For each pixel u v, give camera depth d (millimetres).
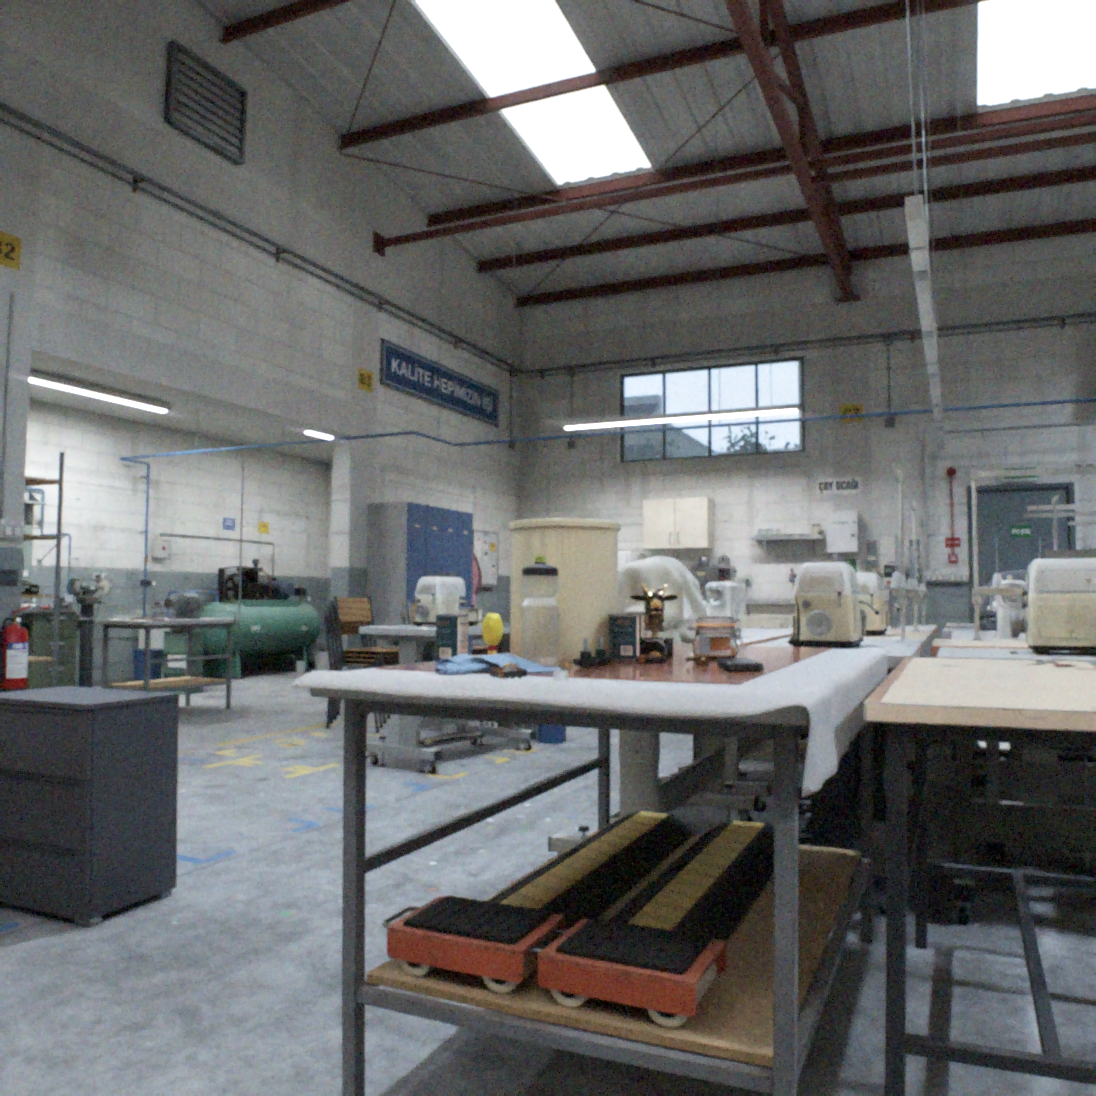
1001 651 2767
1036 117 7156
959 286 9451
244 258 7054
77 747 2483
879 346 9761
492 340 10831
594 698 1336
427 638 4783
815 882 2149
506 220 8118
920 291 3203
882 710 1382
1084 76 6915
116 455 9481
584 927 1589
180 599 7196
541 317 11464
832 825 2665
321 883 2895
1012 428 6345
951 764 5028
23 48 5310
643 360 10783
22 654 5118
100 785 2505
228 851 3243
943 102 7276
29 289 5363
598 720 1426
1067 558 2608
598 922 1618
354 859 1599
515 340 11396
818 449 9978
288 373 7520
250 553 11292
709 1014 1456
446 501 9813
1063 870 2729
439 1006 1522
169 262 6364
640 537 10778
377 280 8687
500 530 10953
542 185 8917
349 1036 1586
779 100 5901
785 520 10091
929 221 9139
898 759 1425
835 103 7390
